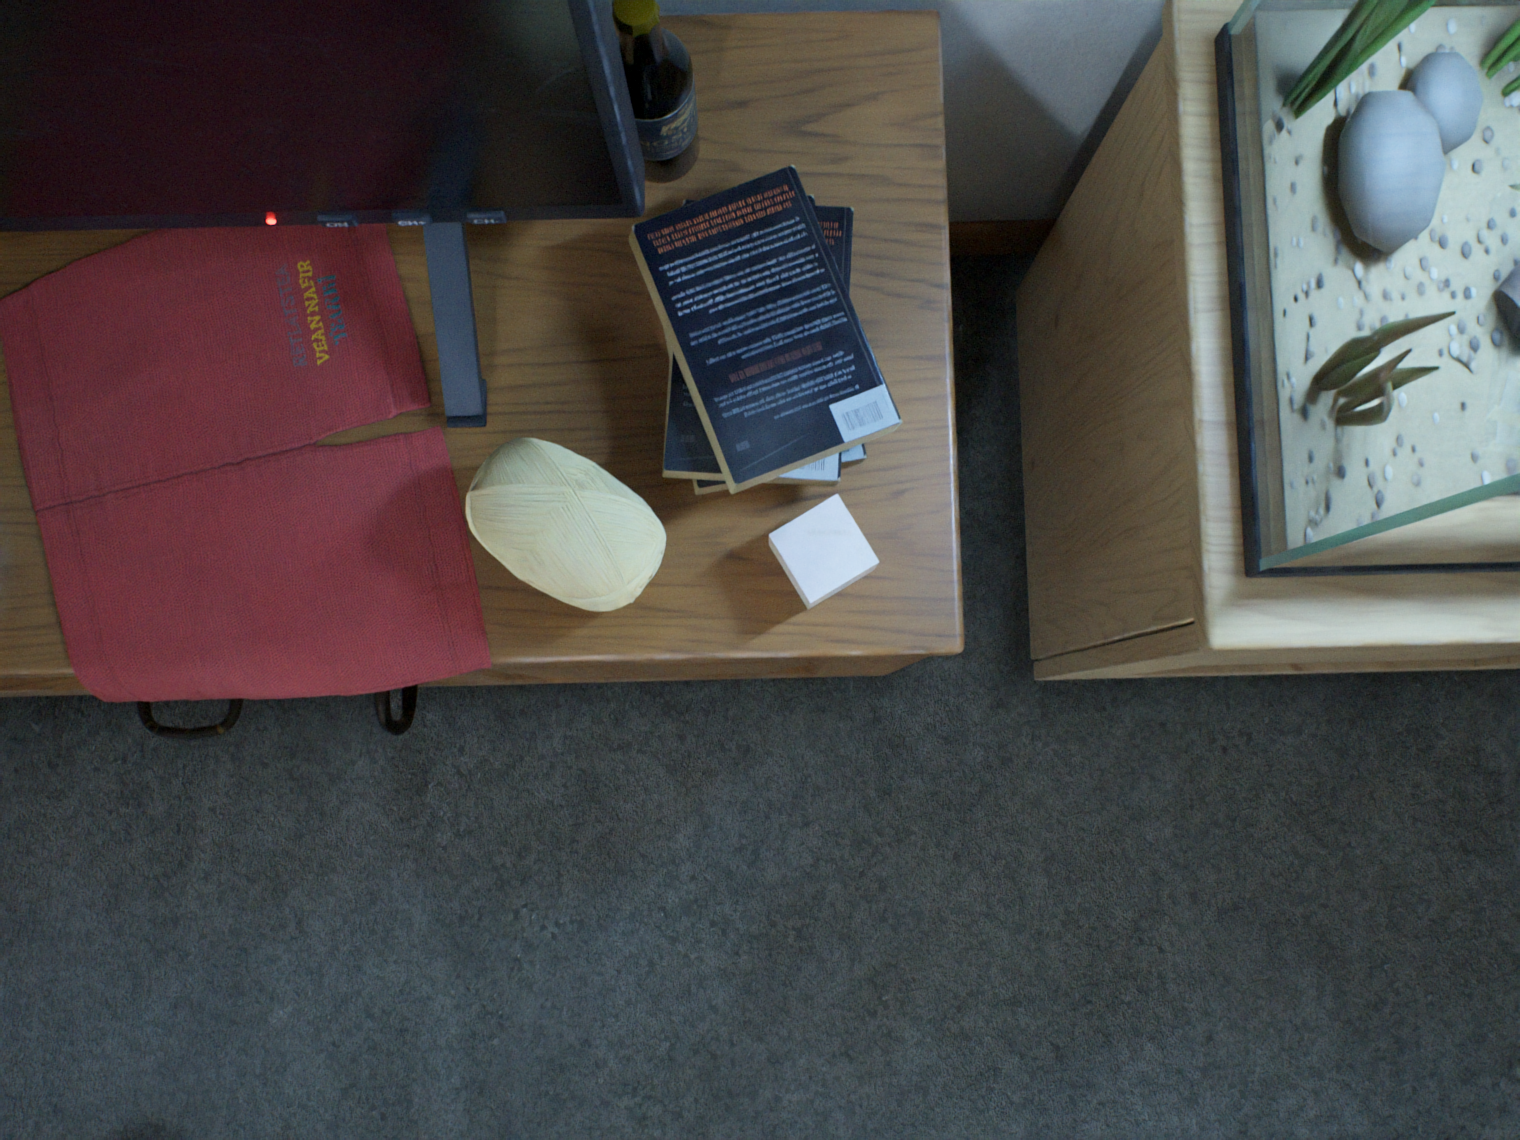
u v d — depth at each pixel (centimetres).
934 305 100.0
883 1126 148.7
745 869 151.2
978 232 151.6
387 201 88.0
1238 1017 149.8
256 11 64.6
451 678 125.6
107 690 98.2
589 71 71.5
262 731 152.6
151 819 151.6
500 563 98.1
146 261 99.9
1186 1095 149.0
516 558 91.6
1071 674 129.5
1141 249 100.7
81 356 99.3
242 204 87.9
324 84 72.0
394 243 100.3
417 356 99.3
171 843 151.4
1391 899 151.1
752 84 101.6
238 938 150.4
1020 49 112.4
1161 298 96.0
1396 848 151.6
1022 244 154.7
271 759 152.3
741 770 152.3
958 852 151.5
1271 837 151.7
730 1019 149.7
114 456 98.6
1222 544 84.3
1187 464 86.8
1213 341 85.5
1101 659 116.5
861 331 93.1
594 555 90.1
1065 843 151.6
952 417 99.3
